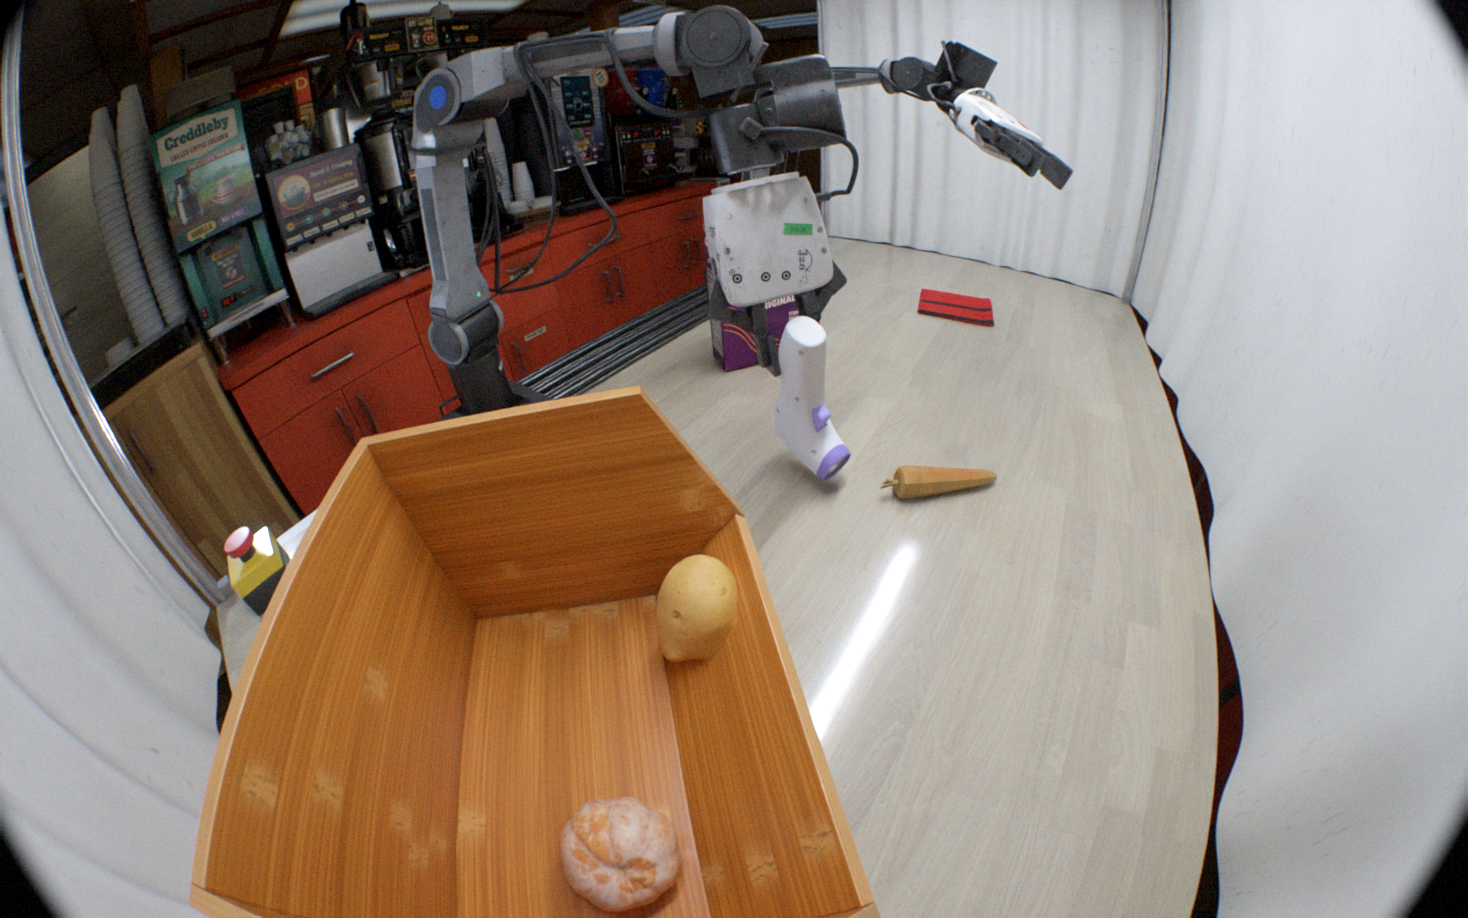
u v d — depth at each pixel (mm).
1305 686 143
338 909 93
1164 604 313
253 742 101
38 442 102
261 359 891
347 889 105
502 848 208
